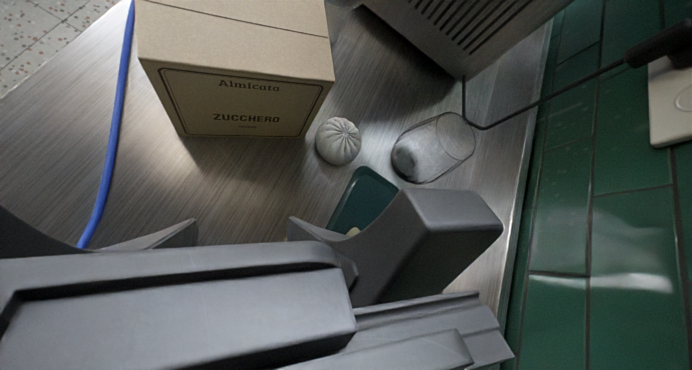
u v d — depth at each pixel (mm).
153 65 203
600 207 313
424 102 500
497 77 601
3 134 262
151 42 201
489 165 474
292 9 259
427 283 60
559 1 367
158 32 205
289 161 369
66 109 285
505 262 352
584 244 308
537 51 521
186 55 209
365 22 485
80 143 283
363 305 65
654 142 289
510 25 411
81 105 291
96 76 302
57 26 1058
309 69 251
